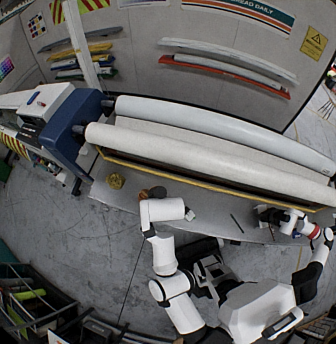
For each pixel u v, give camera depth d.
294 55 1.042
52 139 0.535
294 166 0.663
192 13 1.070
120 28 1.325
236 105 2.091
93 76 0.851
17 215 1.497
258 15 0.837
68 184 1.327
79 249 1.439
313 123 2.525
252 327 0.216
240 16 0.937
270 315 0.213
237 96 1.943
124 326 0.930
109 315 1.061
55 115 0.601
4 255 0.918
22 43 1.179
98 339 0.695
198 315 0.301
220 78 1.781
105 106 0.748
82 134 0.635
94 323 0.838
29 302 0.713
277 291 0.289
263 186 0.510
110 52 1.738
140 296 1.240
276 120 2.021
